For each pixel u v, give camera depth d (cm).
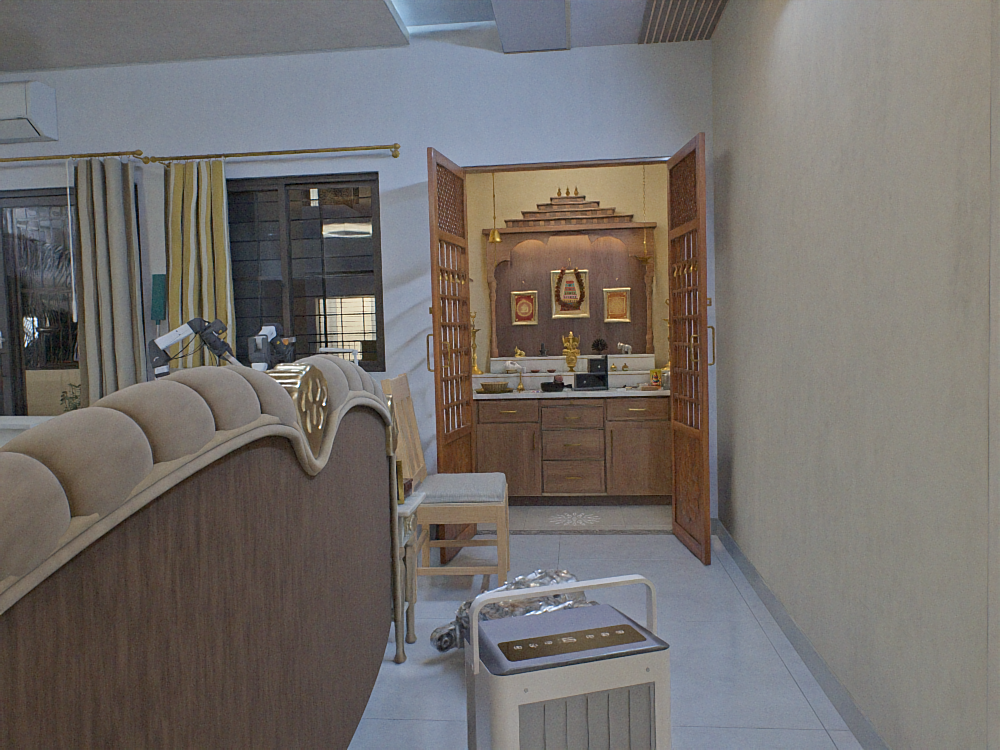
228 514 118.7
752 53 315.5
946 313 155.8
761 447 315.5
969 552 148.7
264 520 130.9
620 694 140.0
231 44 414.2
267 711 131.8
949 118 152.7
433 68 420.4
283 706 138.4
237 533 121.5
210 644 113.7
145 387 106.5
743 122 334.8
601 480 488.1
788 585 279.2
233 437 116.9
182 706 106.7
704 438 360.7
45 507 81.2
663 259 532.9
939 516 160.8
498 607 251.9
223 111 433.8
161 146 438.6
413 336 429.9
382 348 436.8
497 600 141.7
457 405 403.2
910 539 175.2
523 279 542.0
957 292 151.1
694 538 381.9
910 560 175.4
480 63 417.7
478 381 523.7
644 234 522.1
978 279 143.1
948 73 152.7
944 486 158.3
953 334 153.1
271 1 362.8
